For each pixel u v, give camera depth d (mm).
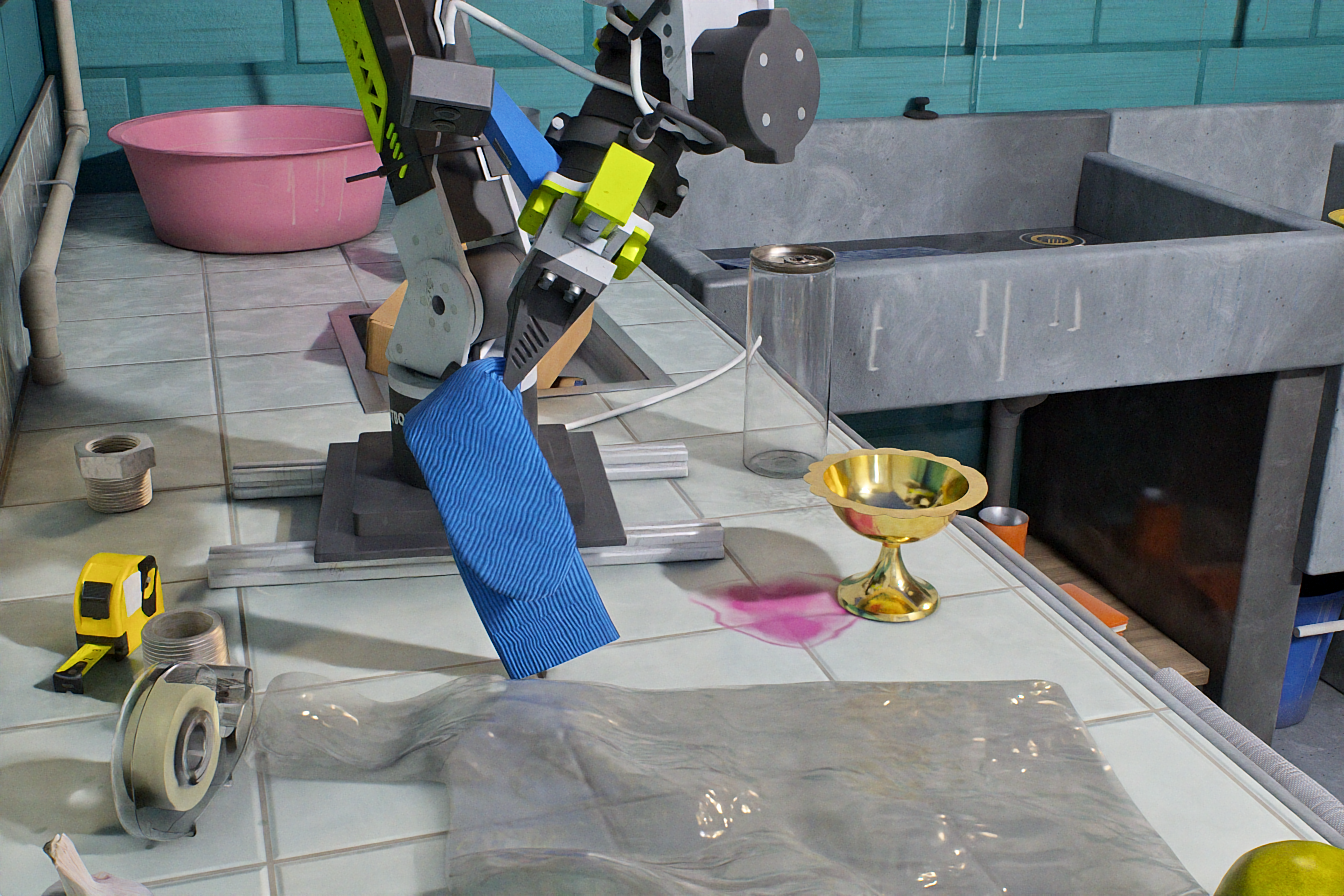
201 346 1362
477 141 921
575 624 797
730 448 1144
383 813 703
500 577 769
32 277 1232
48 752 747
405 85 767
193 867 664
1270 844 592
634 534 947
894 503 920
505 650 802
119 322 1427
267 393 1246
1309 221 1906
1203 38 2388
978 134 2273
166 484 1064
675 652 849
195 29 1937
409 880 657
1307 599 2268
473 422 749
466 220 912
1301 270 1832
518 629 796
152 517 1011
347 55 909
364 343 1468
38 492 1048
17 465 1093
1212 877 667
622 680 819
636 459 1076
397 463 968
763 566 954
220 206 1637
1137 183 2215
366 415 1200
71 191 1573
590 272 736
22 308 1231
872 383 1704
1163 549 2192
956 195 2298
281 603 898
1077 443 2383
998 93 2314
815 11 2180
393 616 885
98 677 815
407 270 934
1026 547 2478
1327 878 570
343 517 951
